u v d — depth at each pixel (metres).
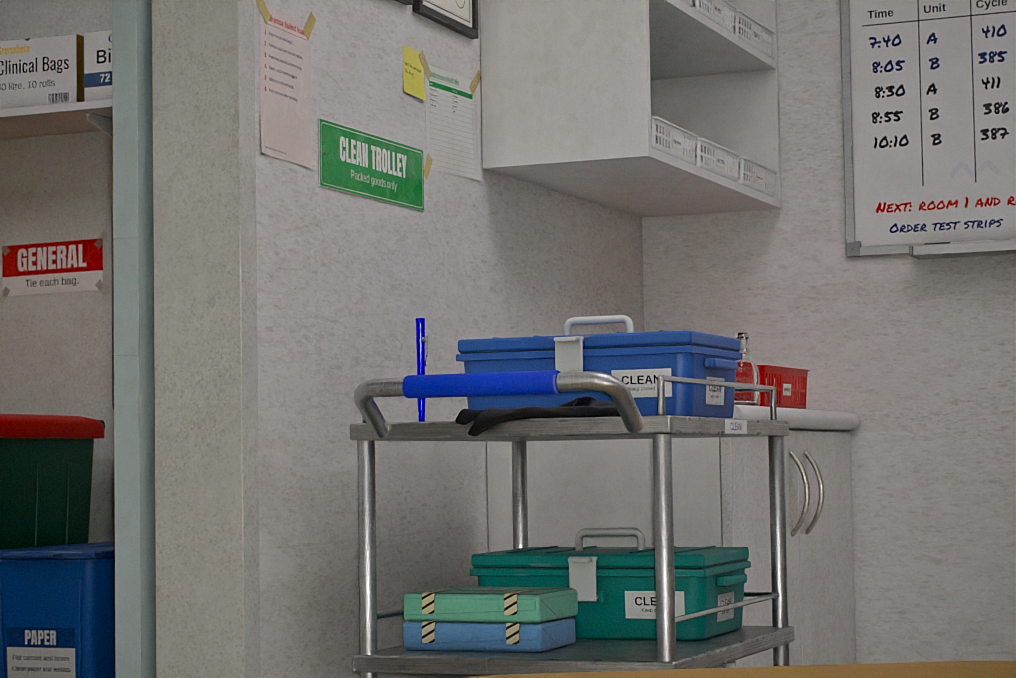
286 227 2.955
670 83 4.353
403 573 3.264
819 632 3.901
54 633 4.169
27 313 4.968
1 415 4.384
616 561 3.082
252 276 2.844
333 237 3.087
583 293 4.050
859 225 4.203
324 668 3.011
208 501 2.818
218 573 2.807
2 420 4.350
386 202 3.252
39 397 4.944
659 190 3.944
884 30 4.203
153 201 2.873
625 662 2.761
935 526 4.127
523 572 3.133
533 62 3.581
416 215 3.357
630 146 3.506
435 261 3.418
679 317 4.349
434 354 3.401
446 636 2.940
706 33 3.896
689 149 3.711
